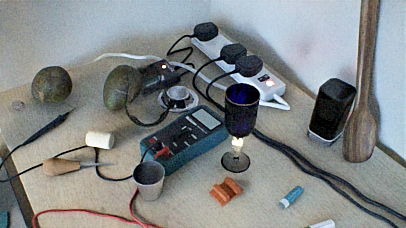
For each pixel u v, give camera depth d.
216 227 0.605
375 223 0.611
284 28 0.863
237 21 1.004
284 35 0.871
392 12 0.630
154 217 0.617
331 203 0.638
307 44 0.821
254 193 0.652
